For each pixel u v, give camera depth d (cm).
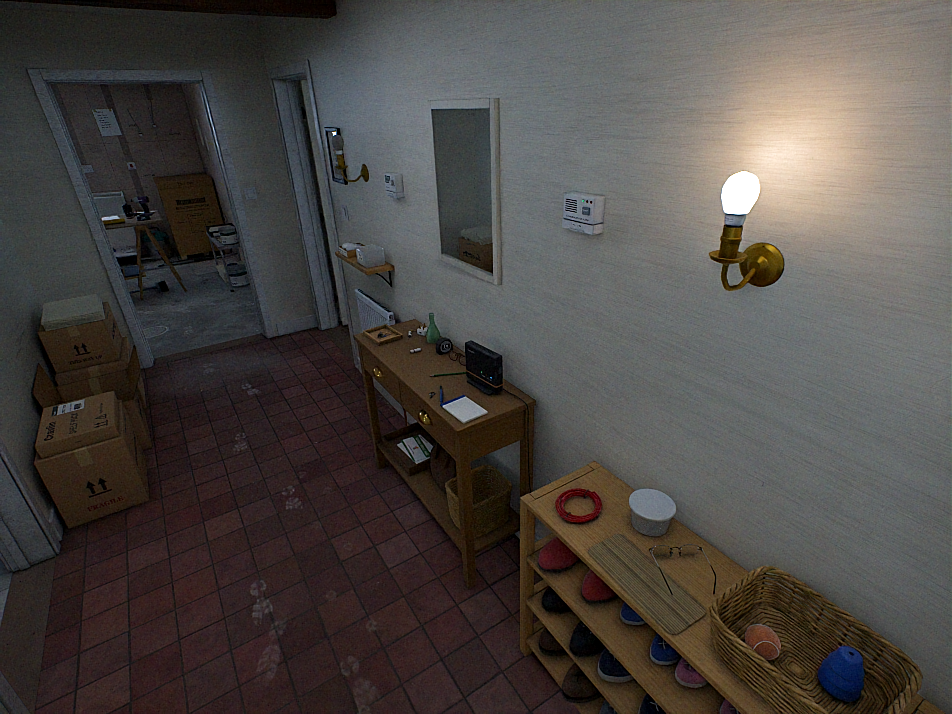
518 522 221.4
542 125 151.1
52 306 333.8
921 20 78.2
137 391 345.2
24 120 323.0
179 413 345.3
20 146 326.2
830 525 110.7
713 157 110.0
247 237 411.4
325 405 346.6
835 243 95.1
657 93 117.1
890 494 99.2
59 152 336.4
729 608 114.1
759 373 114.5
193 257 705.1
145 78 344.3
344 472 282.7
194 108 640.6
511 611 202.8
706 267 118.4
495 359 186.4
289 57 328.0
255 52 371.9
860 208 90.5
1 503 219.8
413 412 211.1
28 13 308.4
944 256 83.0
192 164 716.3
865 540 105.5
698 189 114.8
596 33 126.7
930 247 84.1
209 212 686.4
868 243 90.9
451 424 178.2
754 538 127.9
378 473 280.8
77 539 247.5
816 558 115.6
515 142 163.4
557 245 159.8
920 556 98.0
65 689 184.4
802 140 95.2
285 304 448.4
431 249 233.8
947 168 80.0
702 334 124.1
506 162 170.1
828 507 110.0
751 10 96.7
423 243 239.0
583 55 131.8
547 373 183.1
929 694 104.0
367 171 271.1
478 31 164.2
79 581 225.5
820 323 101.0
